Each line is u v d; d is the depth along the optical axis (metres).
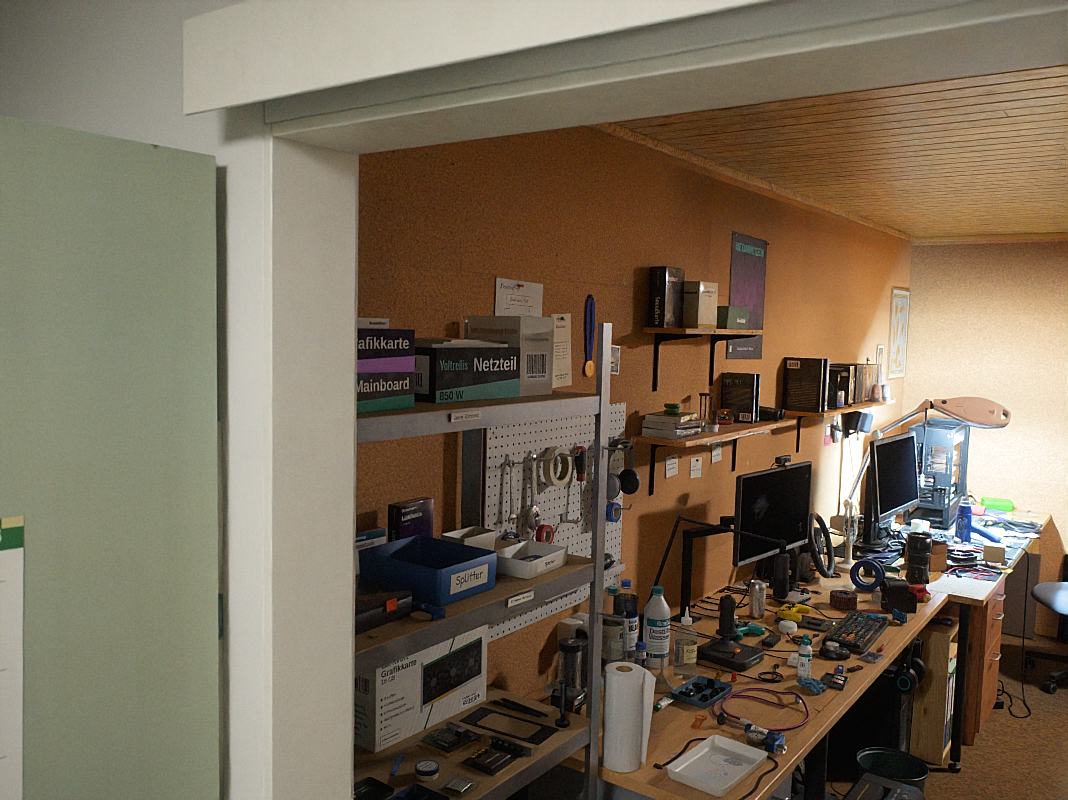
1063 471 5.334
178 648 0.980
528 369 1.929
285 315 0.983
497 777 1.820
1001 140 2.816
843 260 4.658
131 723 0.941
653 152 2.967
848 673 2.789
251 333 0.992
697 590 3.486
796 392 4.031
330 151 1.018
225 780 1.066
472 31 0.700
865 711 3.651
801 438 4.327
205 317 0.979
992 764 3.779
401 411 1.540
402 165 2.039
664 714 2.462
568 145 2.567
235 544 1.029
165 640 0.967
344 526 1.075
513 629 2.475
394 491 2.091
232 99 0.878
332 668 1.076
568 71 0.734
